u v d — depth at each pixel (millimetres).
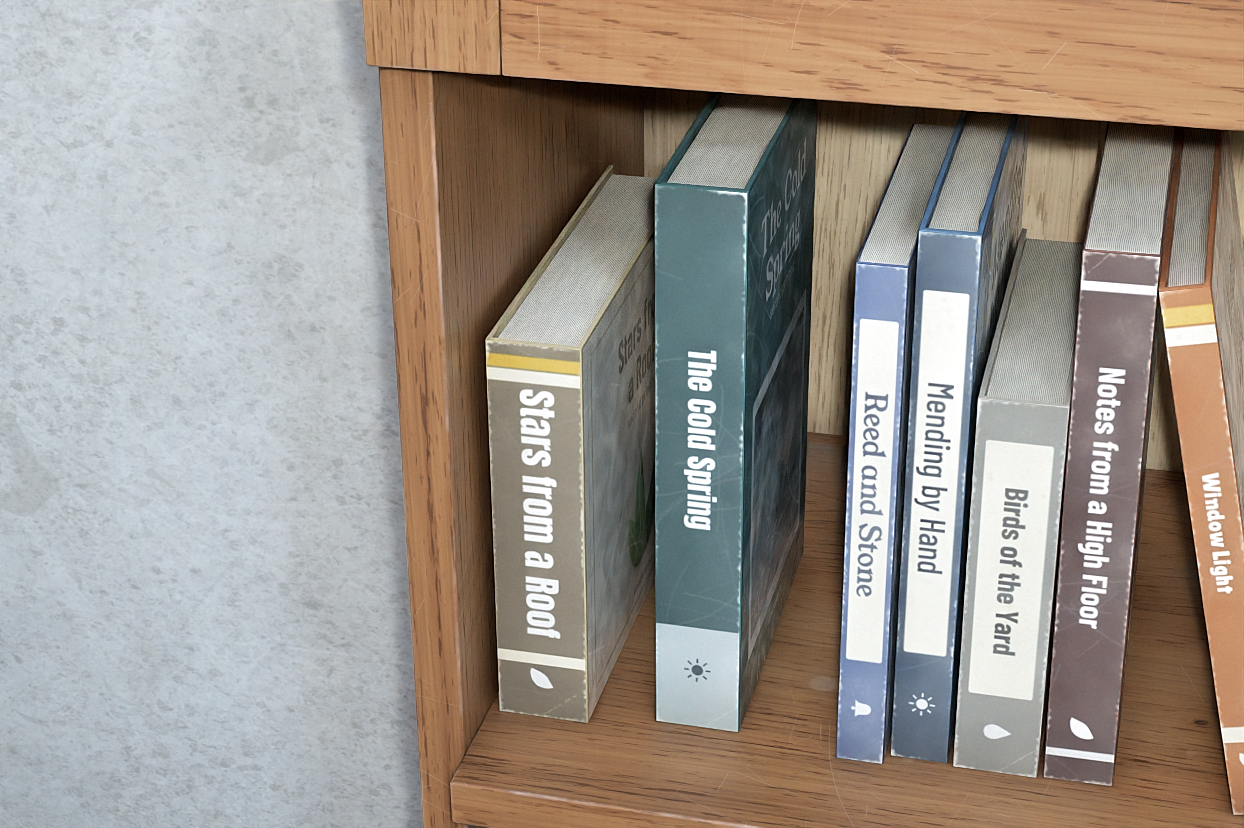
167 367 1276
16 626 1387
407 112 810
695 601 918
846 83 745
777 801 901
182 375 1276
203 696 1375
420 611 905
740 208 838
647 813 896
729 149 881
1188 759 922
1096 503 853
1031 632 883
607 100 1047
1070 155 1077
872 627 894
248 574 1326
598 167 1044
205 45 1182
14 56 1213
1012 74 730
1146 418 836
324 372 1252
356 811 1385
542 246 966
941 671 903
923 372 847
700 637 925
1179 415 822
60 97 1217
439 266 835
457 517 887
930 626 895
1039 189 1088
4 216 1259
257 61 1179
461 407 877
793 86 749
